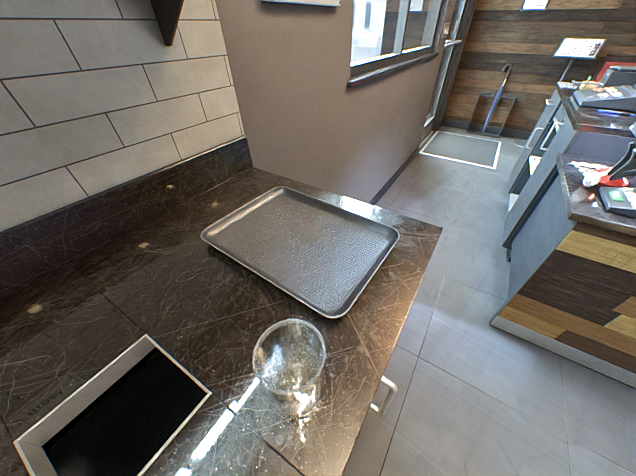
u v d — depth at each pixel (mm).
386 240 524
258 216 589
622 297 925
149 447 643
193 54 543
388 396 415
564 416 1038
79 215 465
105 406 502
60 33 377
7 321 387
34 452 281
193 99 577
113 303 412
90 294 425
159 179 565
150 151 538
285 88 820
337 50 988
